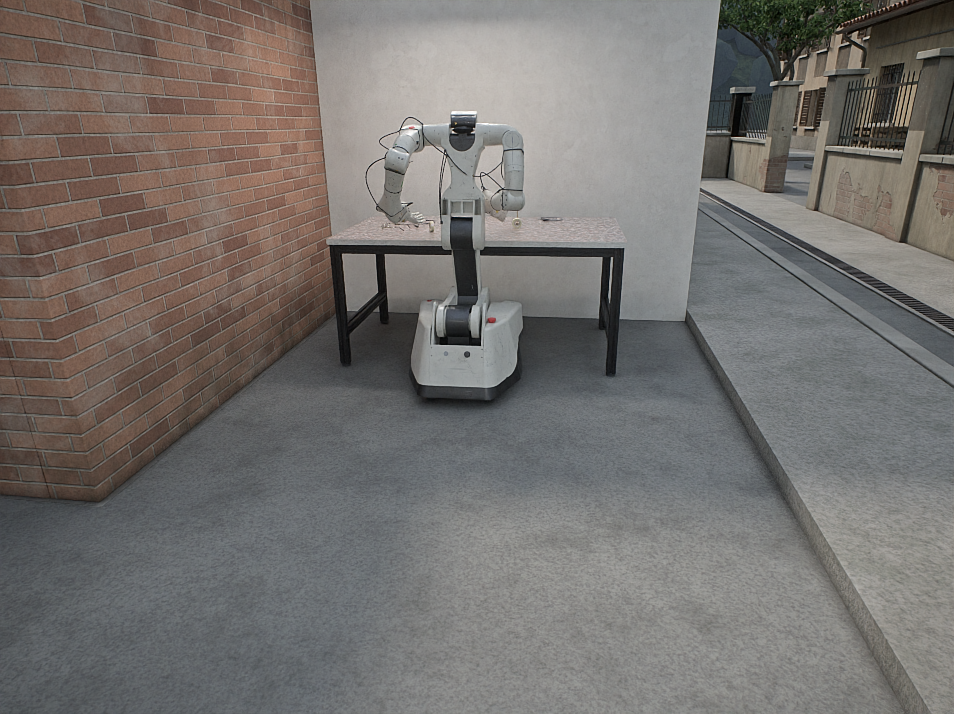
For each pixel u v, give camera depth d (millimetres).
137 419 2444
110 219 2258
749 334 3656
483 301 3076
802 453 2347
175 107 2599
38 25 1924
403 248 3210
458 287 3180
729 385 3022
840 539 1865
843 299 4280
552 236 3222
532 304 4328
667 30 3626
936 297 4661
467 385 2905
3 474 2282
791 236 7108
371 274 4426
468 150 2855
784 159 11279
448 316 2884
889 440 2432
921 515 1971
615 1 3614
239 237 3145
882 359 3248
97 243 2200
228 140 3009
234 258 3106
